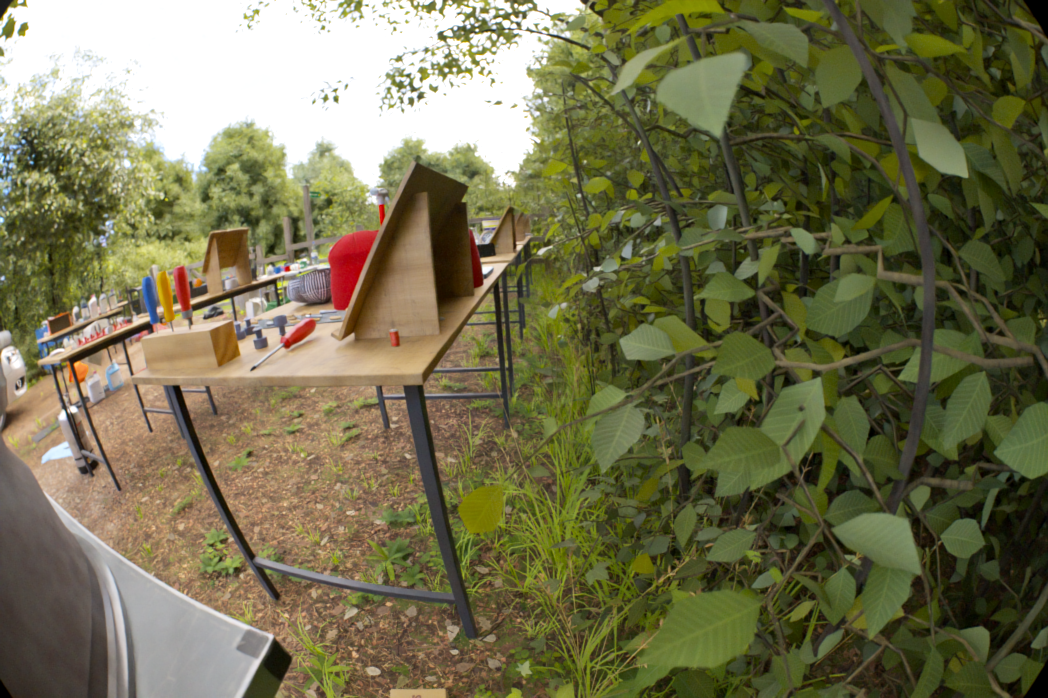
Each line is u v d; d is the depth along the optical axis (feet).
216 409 6.816
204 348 1.815
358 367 1.708
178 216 42.929
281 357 1.945
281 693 1.812
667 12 0.701
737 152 3.107
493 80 22.734
